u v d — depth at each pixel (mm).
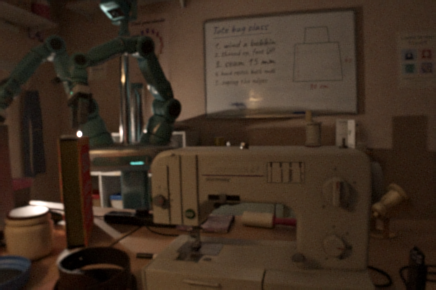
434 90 2083
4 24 2207
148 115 2638
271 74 2348
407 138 2157
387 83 2160
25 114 2372
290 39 2291
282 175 488
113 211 1079
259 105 2391
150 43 1205
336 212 472
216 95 2466
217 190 516
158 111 1398
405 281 578
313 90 2283
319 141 543
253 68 2378
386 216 823
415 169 2159
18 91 1162
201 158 518
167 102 1369
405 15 2087
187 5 2475
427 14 2050
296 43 2283
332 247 463
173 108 1398
